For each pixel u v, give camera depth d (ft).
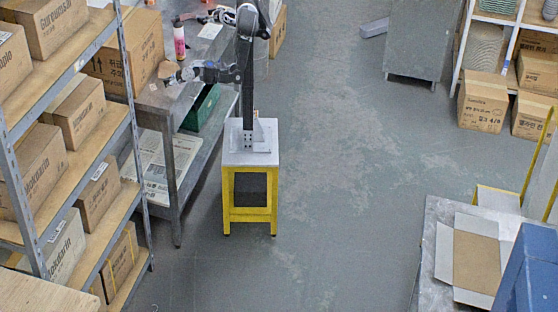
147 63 9.102
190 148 11.307
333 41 16.061
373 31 16.208
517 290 4.904
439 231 7.250
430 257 7.009
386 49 14.115
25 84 6.289
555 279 4.666
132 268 9.654
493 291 6.659
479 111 13.034
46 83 6.315
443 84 14.676
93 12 7.504
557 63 13.615
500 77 13.420
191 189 10.615
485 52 13.554
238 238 10.744
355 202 11.522
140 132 11.716
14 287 6.425
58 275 7.483
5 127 5.613
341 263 10.391
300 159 12.413
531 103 13.113
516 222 7.477
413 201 11.592
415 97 14.222
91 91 7.720
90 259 8.037
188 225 10.940
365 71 15.003
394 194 11.721
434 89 14.411
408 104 14.000
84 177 7.281
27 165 6.523
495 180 12.120
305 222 11.088
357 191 11.752
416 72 14.203
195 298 9.752
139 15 9.214
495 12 13.030
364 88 14.438
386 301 9.827
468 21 13.123
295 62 15.214
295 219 11.137
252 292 9.876
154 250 10.476
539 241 4.958
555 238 4.989
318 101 13.975
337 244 10.713
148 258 9.848
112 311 9.037
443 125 13.437
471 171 12.302
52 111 7.358
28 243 6.370
